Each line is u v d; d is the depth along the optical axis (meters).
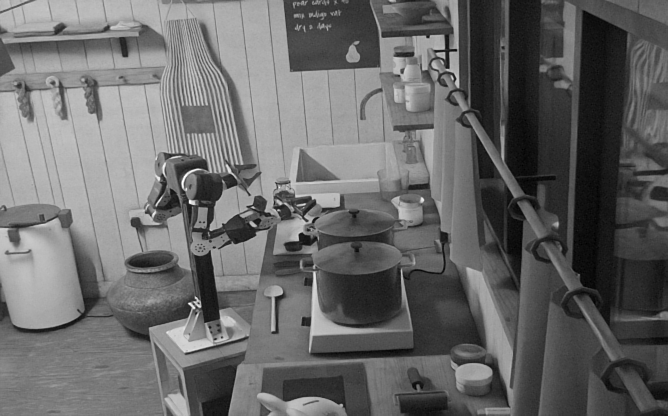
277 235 3.341
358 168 4.358
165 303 4.093
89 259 4.660
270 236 3.338
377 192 3.748
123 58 4.222
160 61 4.229
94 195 4.511
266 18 4.146
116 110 4.328
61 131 4.371
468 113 1.856
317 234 2.721
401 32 2.641
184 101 4.253
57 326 4.407
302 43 4.191
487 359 2.290
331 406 1.885
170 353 3.219
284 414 1.851
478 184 2.077
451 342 2.497
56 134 4.377
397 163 3.994
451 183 2.150
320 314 2.552
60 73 4.234
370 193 3.741
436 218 3.422
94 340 4.280
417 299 2.766
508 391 2.084
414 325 2.605
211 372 3.478
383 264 2.422
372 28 4.163
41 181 4.479
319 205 3.500
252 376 2.273
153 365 4.020
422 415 2.065
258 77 4.261
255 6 4.123
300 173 4.202
